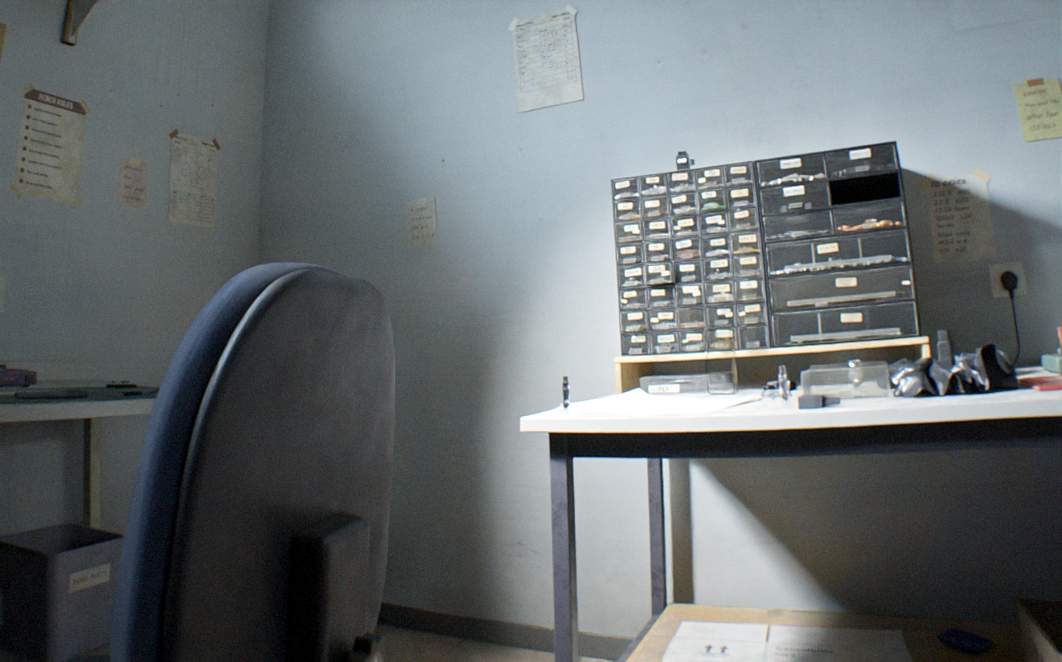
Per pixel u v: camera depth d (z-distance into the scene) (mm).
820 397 1145
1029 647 1177
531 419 1325
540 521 2035
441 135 2453
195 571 502
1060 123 1616
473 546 2109
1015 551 1485
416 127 2505
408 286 2395
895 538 1608
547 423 1309
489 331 2234
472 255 2312
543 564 2002
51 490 1836
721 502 1822
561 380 2098
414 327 2355
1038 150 1632
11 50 1937
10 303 1836
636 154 2134
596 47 2259
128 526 521
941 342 1339
